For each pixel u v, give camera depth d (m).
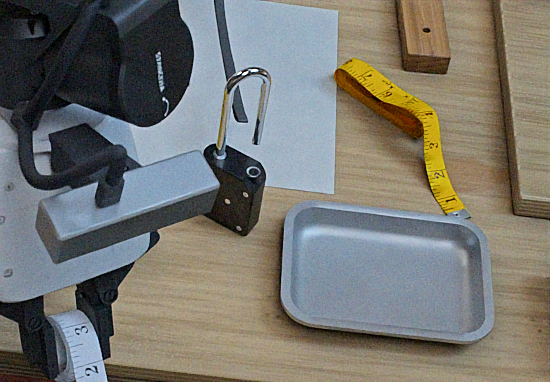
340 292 1.046
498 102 1.218
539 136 1.160
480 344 1.032
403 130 1.177
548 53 1.236
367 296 1.047
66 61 0.652
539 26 1.261
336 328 1.000
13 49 0.702
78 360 0.820
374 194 1.123
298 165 1.133
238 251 1.063
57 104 0.722
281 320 1.023
